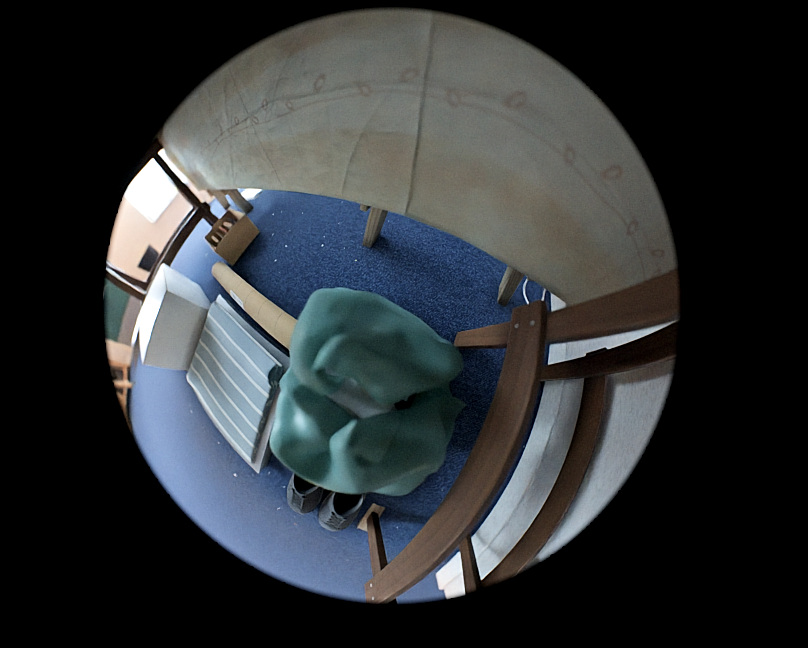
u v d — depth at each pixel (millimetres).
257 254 533
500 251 218
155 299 187
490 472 110
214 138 129
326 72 62
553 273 185
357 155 174
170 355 223
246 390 300
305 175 234
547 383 337
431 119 103
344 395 247
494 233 198
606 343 179
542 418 287
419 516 223
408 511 232
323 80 72
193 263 560
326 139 157
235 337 330
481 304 449
